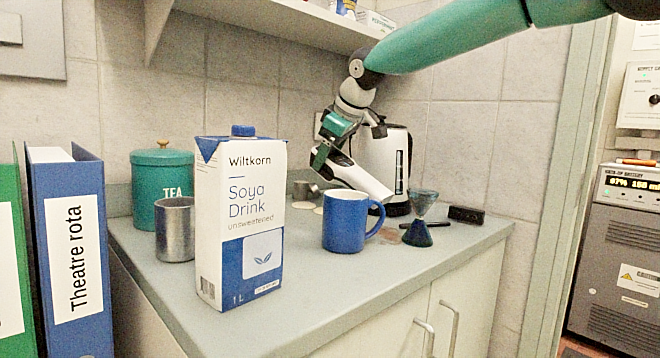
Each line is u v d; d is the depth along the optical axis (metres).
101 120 0.623
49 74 0.547
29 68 0.528
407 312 0.521
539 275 0.798
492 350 0.904
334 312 0.377
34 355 0.367
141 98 0.663
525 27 0.429
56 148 0.530
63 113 0.580
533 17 0.403
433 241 0.637
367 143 0.796
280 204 0.399
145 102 0.670
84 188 0.373
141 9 0.638
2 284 0.338
